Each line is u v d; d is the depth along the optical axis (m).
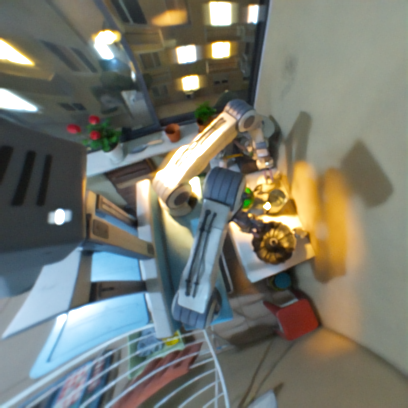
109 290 0.283
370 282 0.656
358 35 0.401
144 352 1.166
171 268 0.531
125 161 1.061
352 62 0.460
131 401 0.601
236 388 0.806
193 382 0.985
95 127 0.829
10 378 1.138
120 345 1.224
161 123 1.206
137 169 1.286
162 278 0.470
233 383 0.853
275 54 0.844
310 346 1.003
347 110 0.559
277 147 1.194
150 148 1.137
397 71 0.349
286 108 0.934
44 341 1.198
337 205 0.768
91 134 0.754
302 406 0.594
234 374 0.936
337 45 0.480
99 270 0.588
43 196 0.132
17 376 1.140
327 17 0.465
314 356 0.866
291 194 1.195
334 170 0.725
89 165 0.996
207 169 1.854
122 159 1.053
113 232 0.291
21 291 0.880
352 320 0.832
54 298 0.222
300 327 1.143
